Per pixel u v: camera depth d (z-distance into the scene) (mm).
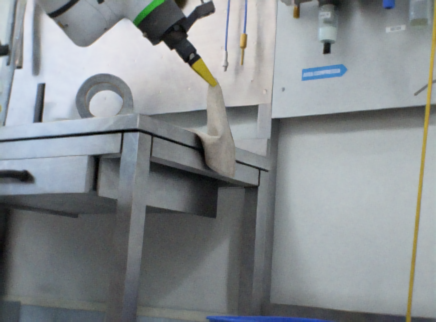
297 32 1807
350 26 1727
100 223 2122
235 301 1821
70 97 2222
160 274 1967
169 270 1952
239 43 1901
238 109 1920
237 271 1833
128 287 1354
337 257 1689
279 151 1827
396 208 1632
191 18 1642
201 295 1881
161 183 1628
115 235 1381
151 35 1619
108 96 2133
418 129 1637
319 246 1719
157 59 2052
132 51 2111
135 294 1369
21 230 2302
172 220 1977
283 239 1776
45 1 1571
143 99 2054
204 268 1890
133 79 2089
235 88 1882
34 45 2357
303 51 1787
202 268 1894
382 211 1649
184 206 1693
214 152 1550
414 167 1626
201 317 1859
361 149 1704
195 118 1996
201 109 1933
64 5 1570
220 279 1857
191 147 1543
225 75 1908
